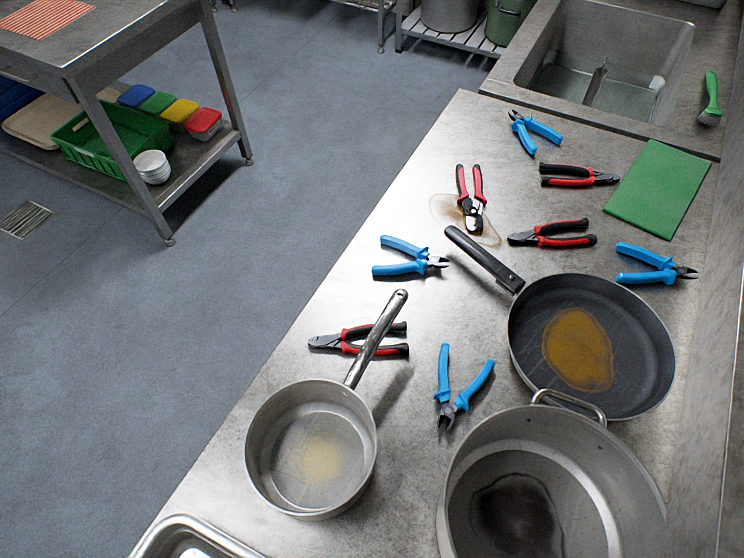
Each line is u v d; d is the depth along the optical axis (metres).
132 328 1.879
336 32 3.153
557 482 0.719
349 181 2.349
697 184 1.086
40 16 1.530
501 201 1.062
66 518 1.492
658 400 0.751
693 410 0.158
